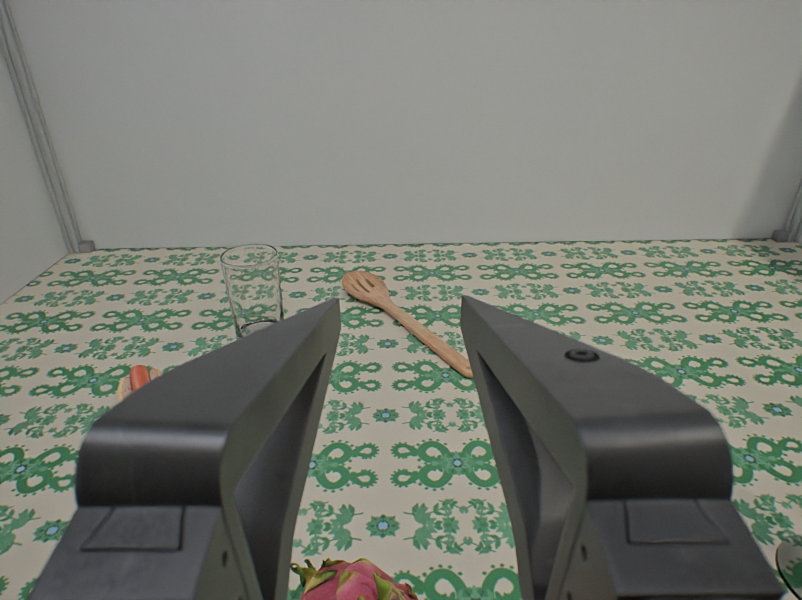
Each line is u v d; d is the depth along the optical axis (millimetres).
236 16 807
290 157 905
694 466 70
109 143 893
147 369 588
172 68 840
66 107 866
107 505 71
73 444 537
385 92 858
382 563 417
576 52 832
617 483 70
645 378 85
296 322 120
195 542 67
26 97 840
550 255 926
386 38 821
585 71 845
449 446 527
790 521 445
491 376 125
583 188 932
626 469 70
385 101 864
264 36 819
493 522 449
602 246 957
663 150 903
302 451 112
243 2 798
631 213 954
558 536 100
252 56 832
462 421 558
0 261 799
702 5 803
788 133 891
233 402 80
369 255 937
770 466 498
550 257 919
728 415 561
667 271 864
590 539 70
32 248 869
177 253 957
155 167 912
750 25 816
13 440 543
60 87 852
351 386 613
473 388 606
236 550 77
